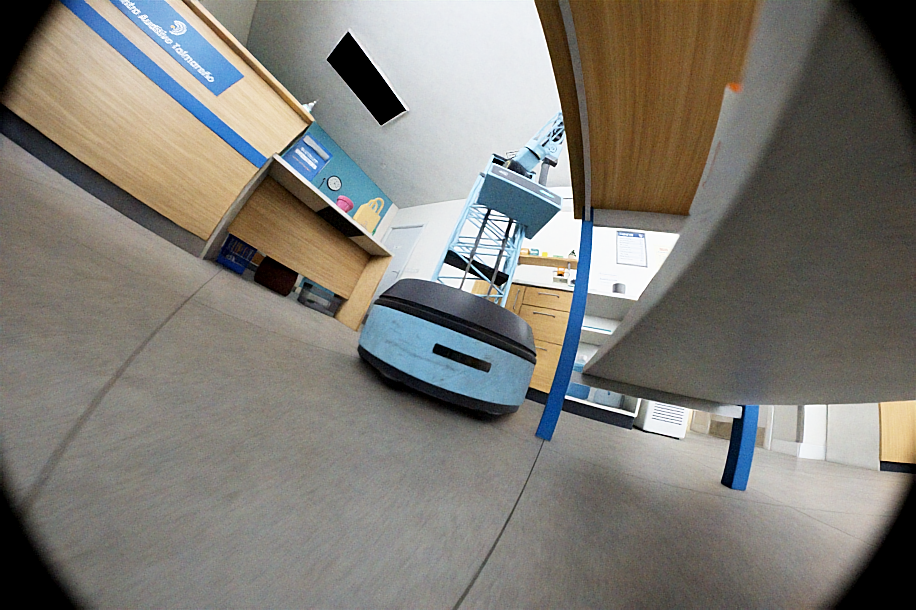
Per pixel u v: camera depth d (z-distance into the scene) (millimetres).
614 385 424
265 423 135
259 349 279
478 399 437
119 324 77
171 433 59
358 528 84
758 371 84
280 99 763
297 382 255
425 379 422
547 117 1680
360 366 552
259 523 53
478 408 434
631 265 1695
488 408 445
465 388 425
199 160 544
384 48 1384
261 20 937
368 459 168
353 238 1699
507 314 530
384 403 353
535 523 130
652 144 365
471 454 265
